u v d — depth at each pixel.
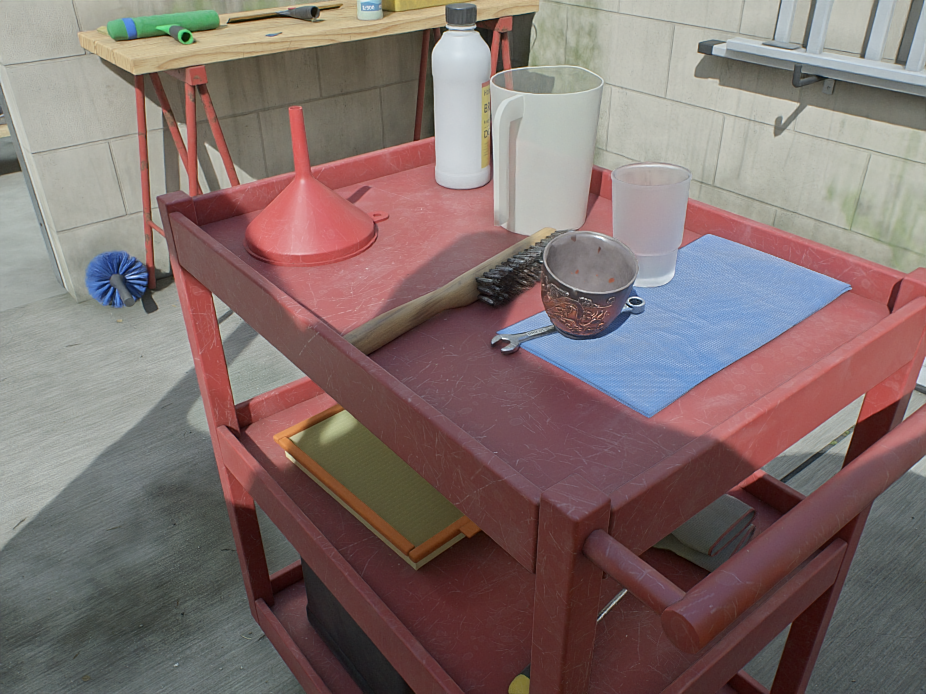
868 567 1.460
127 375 2.017
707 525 0.800
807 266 0.754
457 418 0.571
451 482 0.527
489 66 0.896
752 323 0.674
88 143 2.173
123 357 2.089
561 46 2.775
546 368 0.625
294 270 0.774
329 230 0.790
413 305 0.667
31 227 2.820
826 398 0.590
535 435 0.553
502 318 0.692
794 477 1.670
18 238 2.740
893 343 0.634
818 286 0.724
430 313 0.680
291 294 0.733
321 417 0.986
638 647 0.735
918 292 0.662
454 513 0.850
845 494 0.463
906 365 0.692
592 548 0.438
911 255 2.072
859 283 0.719
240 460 0.934
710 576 0.415
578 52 2.723
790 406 0.552
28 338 2.175
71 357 2.091
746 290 0.727
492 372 0.621
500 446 0.544
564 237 0.637
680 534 0.804
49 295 2.386
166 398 1.931
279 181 0.909
